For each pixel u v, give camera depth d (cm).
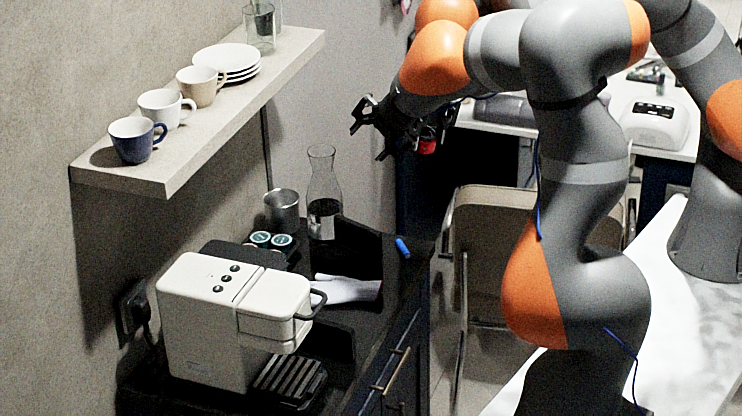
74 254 197.2
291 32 238.0
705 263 236.2
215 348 206.1
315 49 235.5
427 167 389.8
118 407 221.5
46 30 178.1
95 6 190.0
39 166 182.8
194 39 225.3
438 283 396.3
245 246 219.8
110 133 186.4
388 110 206.2
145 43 207.7
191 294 201.4
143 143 186.8
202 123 202.1
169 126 197.6
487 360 358.7
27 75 175.5
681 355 215.9
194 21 224.0
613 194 164.1
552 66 156.0
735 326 223.2
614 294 166.1
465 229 294.8
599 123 160.4
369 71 329.2
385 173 360.8
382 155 216.9
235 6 239.9
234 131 205.4
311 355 224.1
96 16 190.8
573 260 166.0
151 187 185.6
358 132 329.3
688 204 239.2
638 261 244.1
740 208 229.5
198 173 237.2
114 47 197.9
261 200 271.0
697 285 235.7
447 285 395.1
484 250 298.2
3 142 172.7
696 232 236.5
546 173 166.5
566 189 163.7
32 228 183.9
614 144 162.2
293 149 284.5
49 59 180.3
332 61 299.6
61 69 183.9
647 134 320.9
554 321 167.3
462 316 312.8
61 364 199.1
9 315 181.8
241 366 206.3
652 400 205.1
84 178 190.5
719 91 214.2
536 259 166.9
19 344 185.8
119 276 213.3
